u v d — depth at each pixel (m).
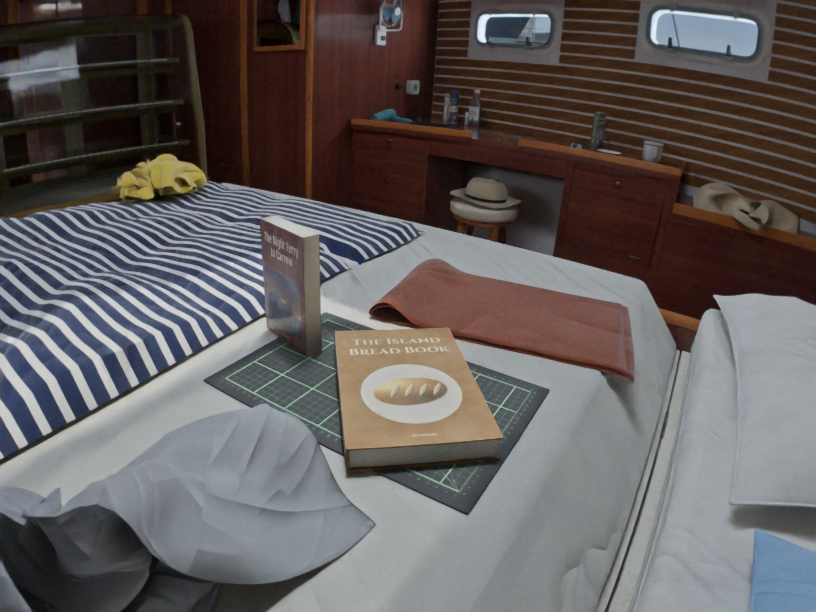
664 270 1.782
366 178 2.566
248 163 2.538
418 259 1.026
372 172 2.532
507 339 0.729
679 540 0.422
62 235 0.938
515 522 0.437
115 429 0.507
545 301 0.861
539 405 0.593
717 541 0.412
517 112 2.636
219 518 0.322
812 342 0.559
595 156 1.900
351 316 0.785
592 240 2.044
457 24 2.745
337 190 2.560
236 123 2.494
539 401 0.600
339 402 0.556
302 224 1.062
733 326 0.723
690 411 0.640
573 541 0.483
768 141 1.735
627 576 0.523
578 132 2.402
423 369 0.598
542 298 0.872
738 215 1.550
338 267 0.935
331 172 2.479
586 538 0.501
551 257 1.087
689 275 1.733
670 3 1.836
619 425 0.655
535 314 0.813
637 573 0.526
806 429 0.440
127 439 0.495
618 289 0.945
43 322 0.579
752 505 0.448
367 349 0.633
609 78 2.188
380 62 2.527
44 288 0.697
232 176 2.651
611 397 0.669
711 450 0.536
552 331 0.761
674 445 0.679
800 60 1.528
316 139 2.315
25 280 0.701
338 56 2.254
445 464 0.496
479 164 2.889
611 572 0.530
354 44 2.317
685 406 0.717
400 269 0.972
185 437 0.390
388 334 0.671
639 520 0.603
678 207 1.676
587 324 0.788
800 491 0.400
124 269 0.837
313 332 0.656
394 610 0.349
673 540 0.427
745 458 0.457
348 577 0.374
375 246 1.032
